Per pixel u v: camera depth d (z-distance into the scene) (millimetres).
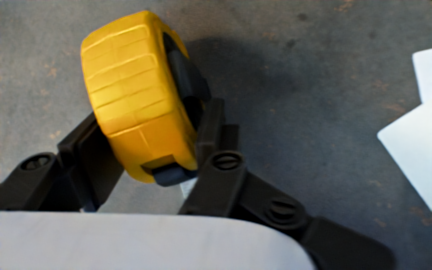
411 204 154
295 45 159
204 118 107
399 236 156
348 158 158
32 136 184
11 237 54
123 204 177
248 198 78
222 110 118
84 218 58
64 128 180
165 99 100
